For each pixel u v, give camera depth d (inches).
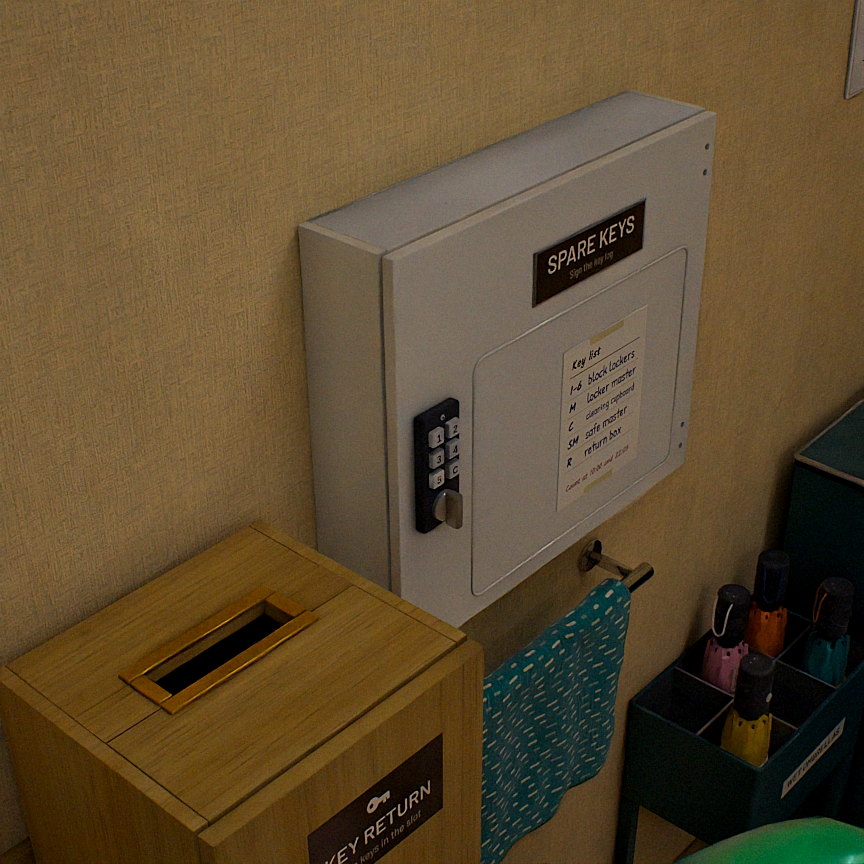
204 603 40.96
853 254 73.89
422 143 45.39
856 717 76.01
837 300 74.34
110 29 35.09
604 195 47.09
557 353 48.28
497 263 43.95
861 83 67.25
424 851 40.87
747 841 7.58
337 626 40.02
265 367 43.59
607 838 76.42
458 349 43.98
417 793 39.36
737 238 63.53
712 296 63.63
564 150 47.38
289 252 42.63
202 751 35.82
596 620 59.07
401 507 44.63
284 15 39.19
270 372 43.84
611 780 74.00
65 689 37.84
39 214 35.47
